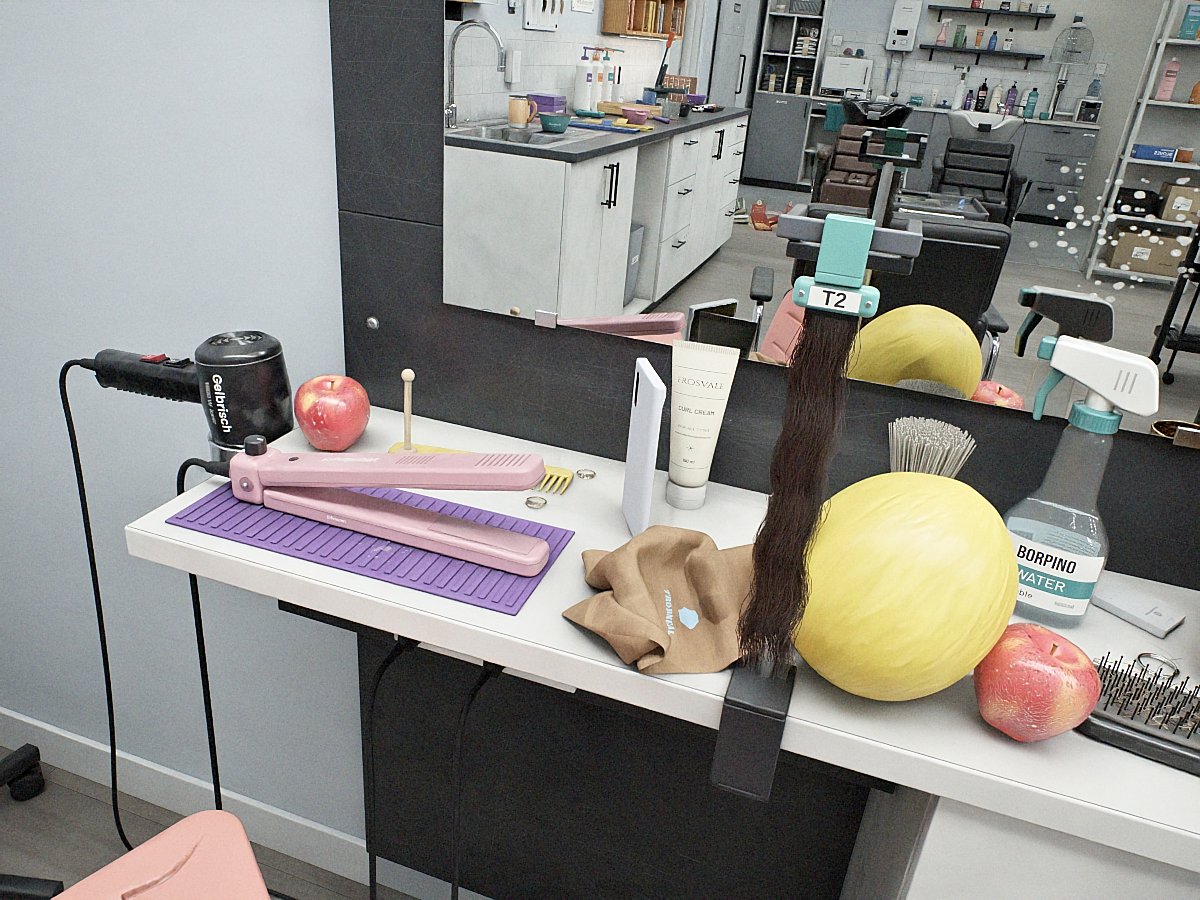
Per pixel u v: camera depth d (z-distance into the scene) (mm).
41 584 1418
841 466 879
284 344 1079
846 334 465
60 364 1215
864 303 453
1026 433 810
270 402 931
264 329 1080
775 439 891
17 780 1501
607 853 1197
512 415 980
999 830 599
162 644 1378
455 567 735
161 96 1000
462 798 1249
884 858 783
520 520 817
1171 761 595
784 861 1101
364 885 1429
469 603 696
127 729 1496
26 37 1028
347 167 928
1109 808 560
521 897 1290
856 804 1032
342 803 1386
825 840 1068
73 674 1485
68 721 1544
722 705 625
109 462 1259
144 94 1007
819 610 583
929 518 569
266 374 921
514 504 849
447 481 716
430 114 876
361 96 893
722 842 1122
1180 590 810
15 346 1230
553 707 1127
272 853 1468
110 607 1384
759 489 918
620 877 1207
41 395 1251
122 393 1198
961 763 585
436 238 926
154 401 1185
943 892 634
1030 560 724
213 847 675
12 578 1437
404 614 690
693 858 1149
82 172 1077
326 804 1400
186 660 1374
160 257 1089
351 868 1423
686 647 665
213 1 935
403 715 1223
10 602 1464
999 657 588
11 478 1341
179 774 1487
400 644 833
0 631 1505
